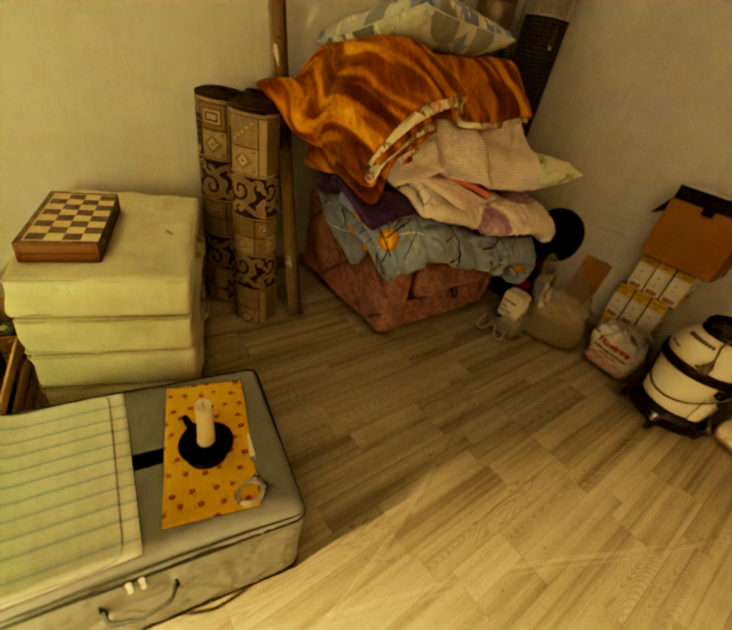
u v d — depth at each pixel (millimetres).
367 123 1393
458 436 1659
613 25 2148
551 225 2071
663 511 1535
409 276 1922
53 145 1561
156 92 1660
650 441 1831
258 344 1901
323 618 1072
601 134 2311
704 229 1843
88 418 1085
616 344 2119
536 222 1960
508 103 1810
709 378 1645
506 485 1507
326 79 1535
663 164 2114
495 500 1448
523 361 2157
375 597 1133
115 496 934
